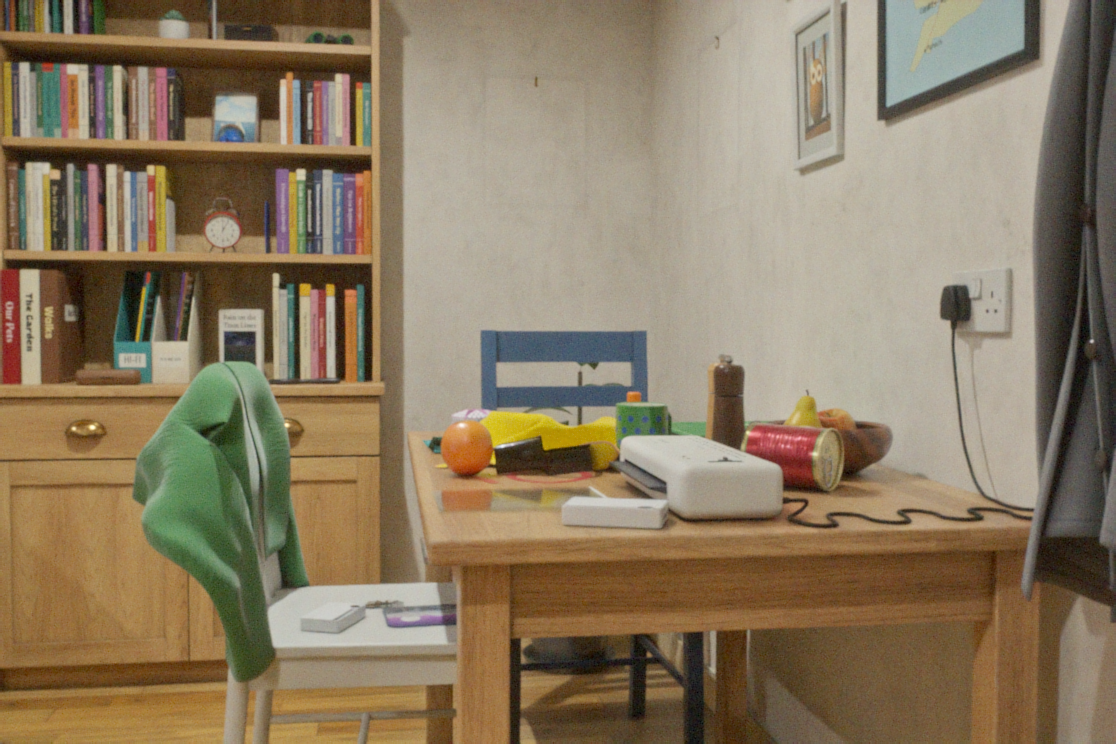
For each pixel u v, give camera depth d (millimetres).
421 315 3426
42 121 3000
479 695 1229
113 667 3004
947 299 1585
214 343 3311
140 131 3040
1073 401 1095
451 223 3427
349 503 3037
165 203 3075
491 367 2678
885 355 1863
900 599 1311
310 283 3344
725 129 2737
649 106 3501
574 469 1672
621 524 1256
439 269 3428
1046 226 1072
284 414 2992
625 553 1210
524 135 3447
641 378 2744
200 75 3269
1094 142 1045
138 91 3036
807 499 1332
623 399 2743
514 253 3460
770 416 2422
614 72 3480
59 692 2946
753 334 2532
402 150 3394
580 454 1670
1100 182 1029
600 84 3475
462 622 1223
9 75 2982
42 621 2932
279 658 1802
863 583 1303
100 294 3256
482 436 1659
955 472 1634
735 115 2658
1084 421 1080
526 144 3450
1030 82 1441
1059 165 1056
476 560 1186
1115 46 1026
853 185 1988
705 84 2907
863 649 1952
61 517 2927
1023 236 1458
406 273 3414
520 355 2710
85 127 3017
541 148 3457
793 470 1529
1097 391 1049
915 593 1313
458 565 1186
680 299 3160
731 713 2405
